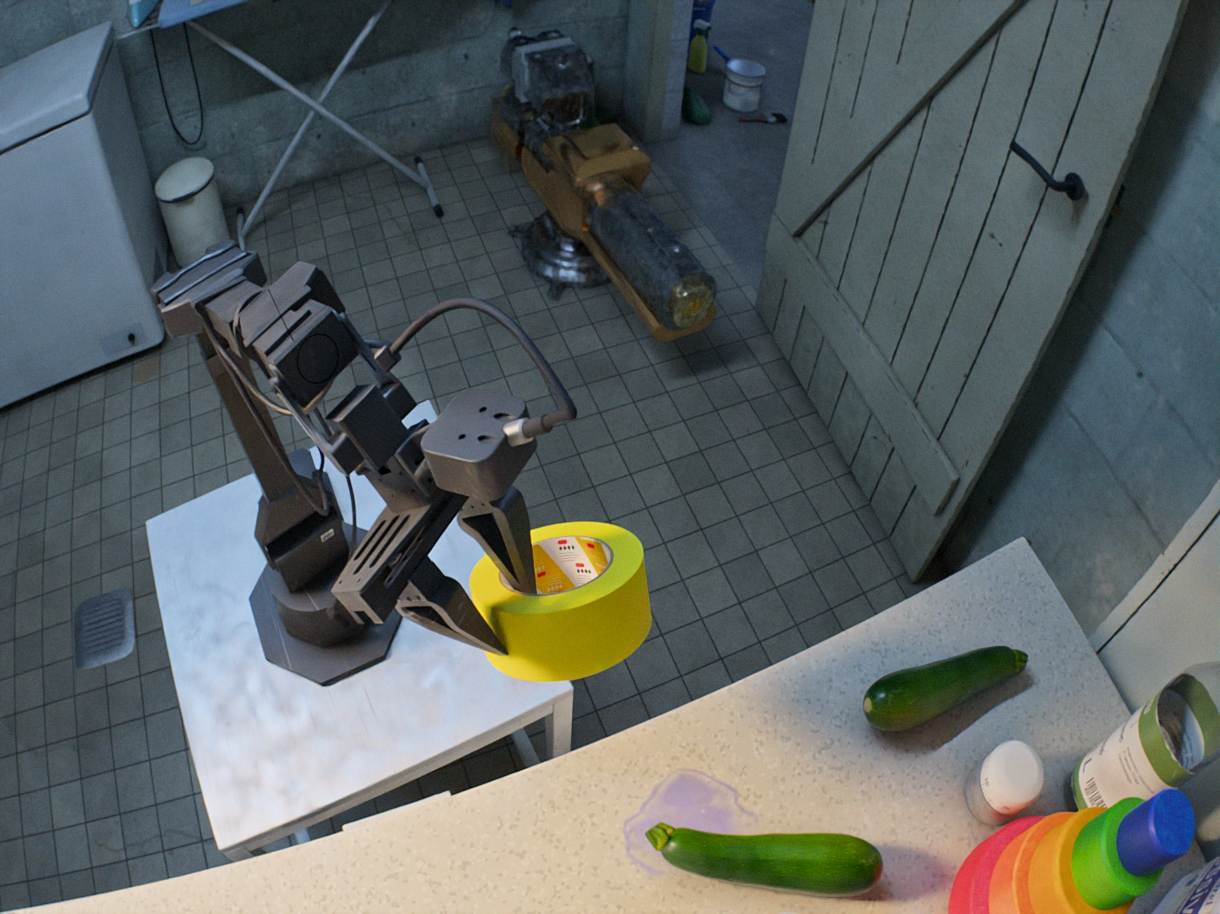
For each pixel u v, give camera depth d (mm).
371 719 879
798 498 1990
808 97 1816
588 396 2146
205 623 928
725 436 2094
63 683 1537
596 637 508
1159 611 664
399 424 439
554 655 506
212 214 2292
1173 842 394
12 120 1460
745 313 2381
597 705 1647
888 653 743
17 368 1909
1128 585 1307
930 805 652
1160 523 1201
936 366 1599
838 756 680
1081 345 1309
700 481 2004
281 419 2043
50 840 1313
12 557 1713
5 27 1691
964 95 1298
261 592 952
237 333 498
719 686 1686
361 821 746
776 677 725
